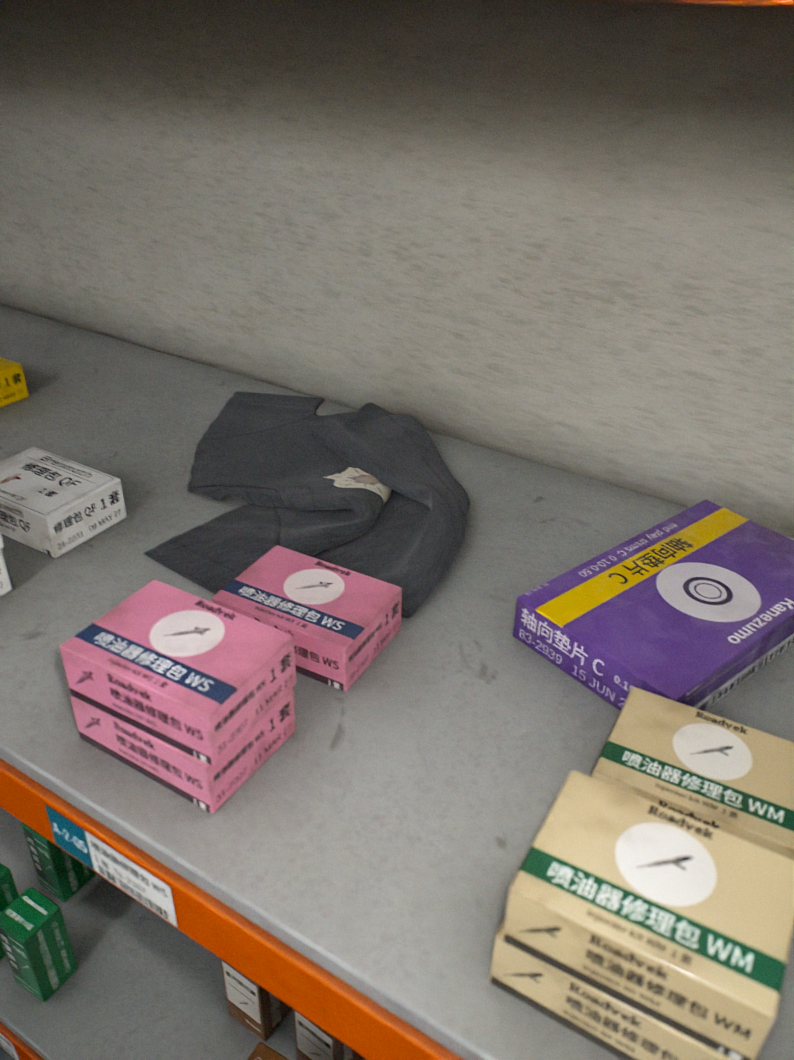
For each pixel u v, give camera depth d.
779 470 0.627
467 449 0.733
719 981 0.279
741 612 0.501
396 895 0.375
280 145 0.732
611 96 0.576
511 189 0.641
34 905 0.692
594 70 0.575
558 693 0.484
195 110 0.763
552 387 0.695
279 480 0.674
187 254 0.844
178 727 0.389
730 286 0.589
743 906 0.302
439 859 0.390
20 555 0.584
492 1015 0.332
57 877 0.770
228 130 0.753
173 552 0.588
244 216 0.786
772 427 0.616
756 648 0.484
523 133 0.618
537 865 0.314
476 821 0.409
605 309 0.643
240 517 0.626
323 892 0.375
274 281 0.800
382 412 0.764
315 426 0.732
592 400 0.681
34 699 0.469
